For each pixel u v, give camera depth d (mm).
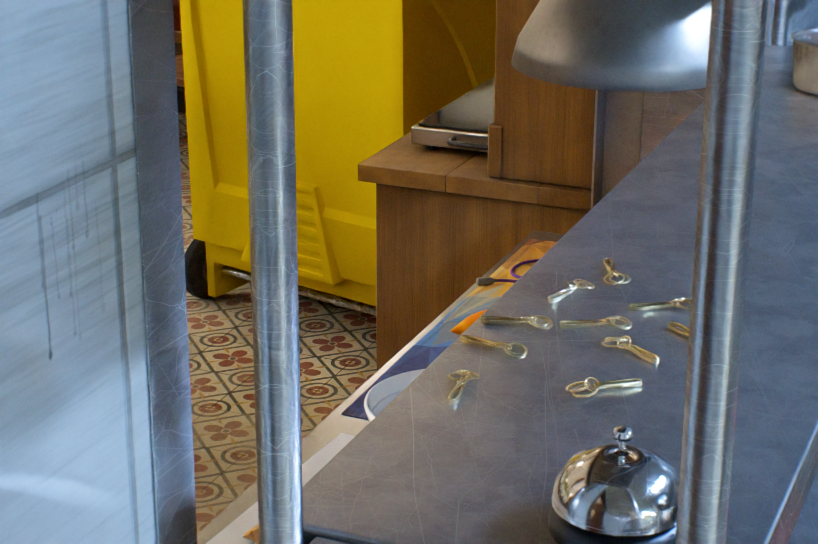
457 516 1022
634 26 1032
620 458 986
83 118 819
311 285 4514
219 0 4393
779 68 2183
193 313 4710
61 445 841
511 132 2669
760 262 1465
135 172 871
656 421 1153
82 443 860
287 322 939
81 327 843
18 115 769
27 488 818
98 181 839
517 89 2641
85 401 857
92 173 833
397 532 1003
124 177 862
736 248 817
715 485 861
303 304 4781
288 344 944
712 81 794
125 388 892
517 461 1094
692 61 1035
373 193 4270
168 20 878
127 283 879
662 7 1036
